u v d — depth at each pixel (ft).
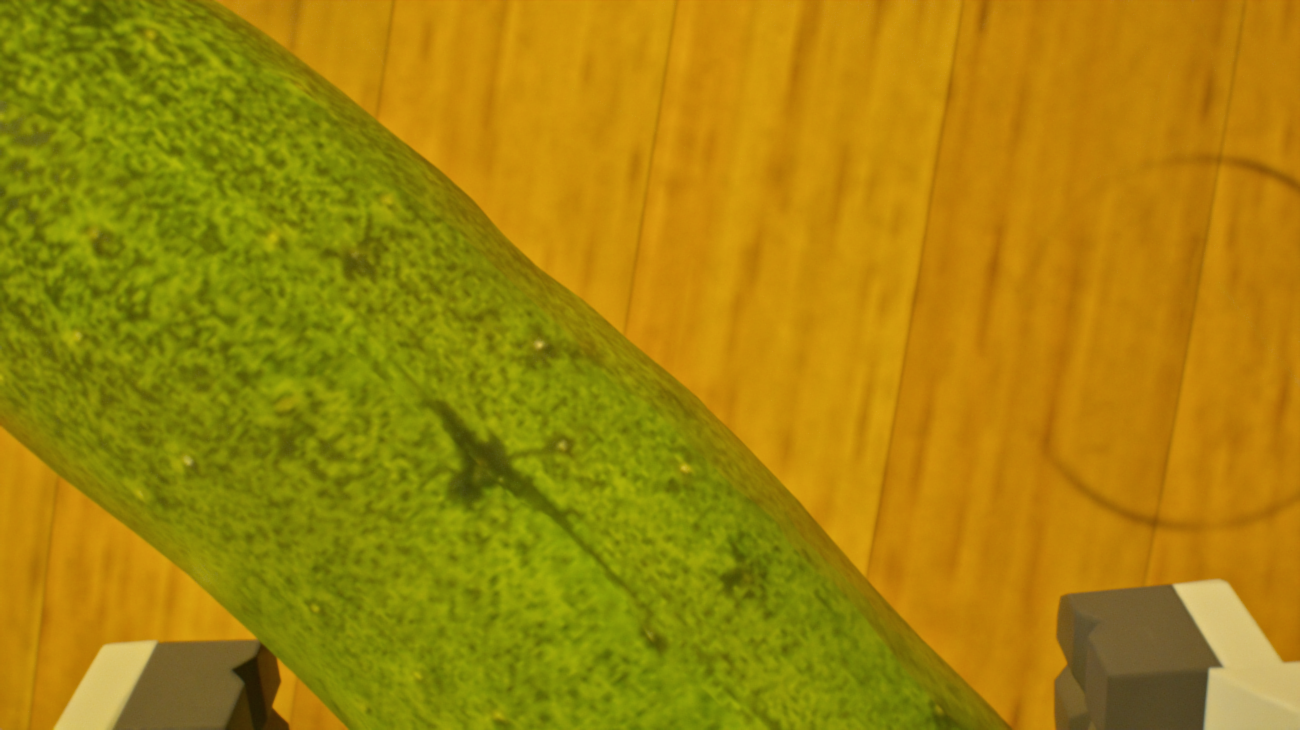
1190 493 0.841
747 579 0.422
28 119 0.391
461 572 0.401
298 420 0.394
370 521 0.398
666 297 0.848
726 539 0.423
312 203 0.406
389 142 0.438
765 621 0.420
